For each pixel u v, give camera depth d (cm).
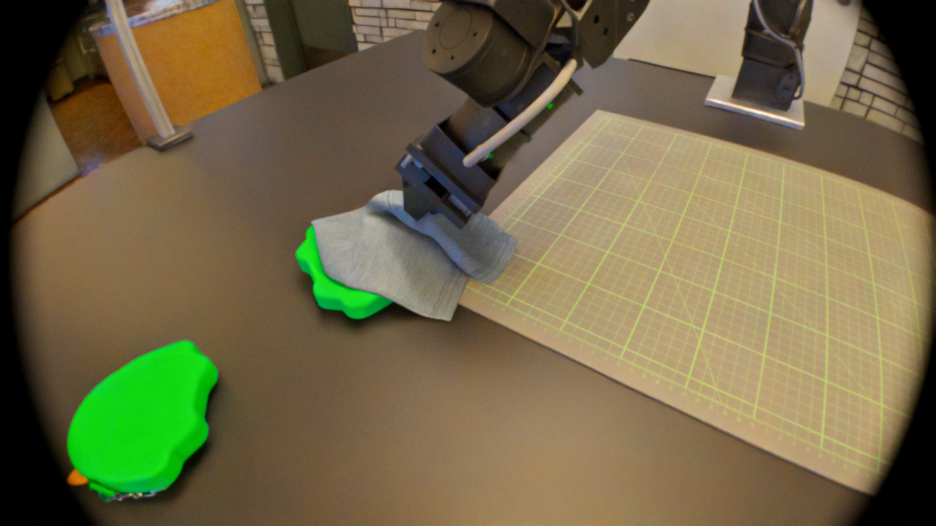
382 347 32.0
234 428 27.1
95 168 229.0
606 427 26.7
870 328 30.7
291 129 62.9
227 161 56.2
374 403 28.5
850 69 123.2
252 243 42.2
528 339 32.2
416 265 35.3
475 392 28.9
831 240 39.2
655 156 52.3
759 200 44.7
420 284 34.8
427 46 25.1
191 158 57.7
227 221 45.3
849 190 46.1
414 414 27.8
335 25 271.6
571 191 46.8
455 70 23.3
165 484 22.3
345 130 61.6
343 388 29.4
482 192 30.1
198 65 133.7
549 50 25.7
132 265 40.3
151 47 121.6
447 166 29.6
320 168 53.2
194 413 24.9
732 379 28.4
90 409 25.3
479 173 29.4
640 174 49.1
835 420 25.2
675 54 145.6
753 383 28.0
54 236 45.1
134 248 42.4
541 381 29.4
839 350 29.4
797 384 27.6
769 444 24.6
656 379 28.8
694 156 52.2
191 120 141.9
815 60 115.1
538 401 28.3
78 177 222.5
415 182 31.6
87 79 404.3
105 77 390.8
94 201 50.6
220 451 25.9
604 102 66.5
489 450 25.9
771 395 27.2
